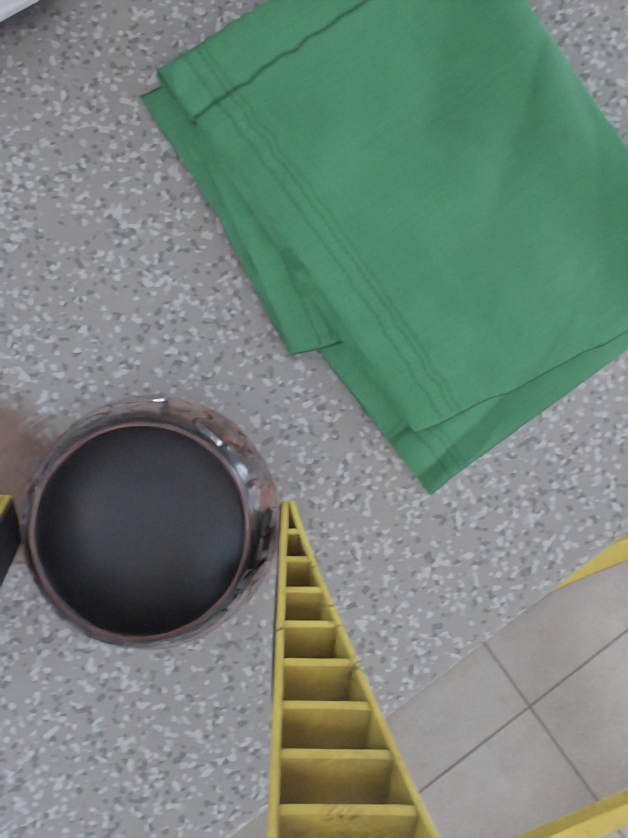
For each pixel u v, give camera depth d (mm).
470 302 290
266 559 244
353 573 291
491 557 296
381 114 288
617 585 1226
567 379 297
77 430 229
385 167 288
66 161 287
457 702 1201
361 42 287
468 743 1200
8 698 280
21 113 286
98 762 282
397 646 292
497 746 1204
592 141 289
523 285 291
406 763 1192
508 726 1206
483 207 290
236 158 283
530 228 291
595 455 300
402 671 292
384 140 288
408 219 288
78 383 285
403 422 292
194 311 289
